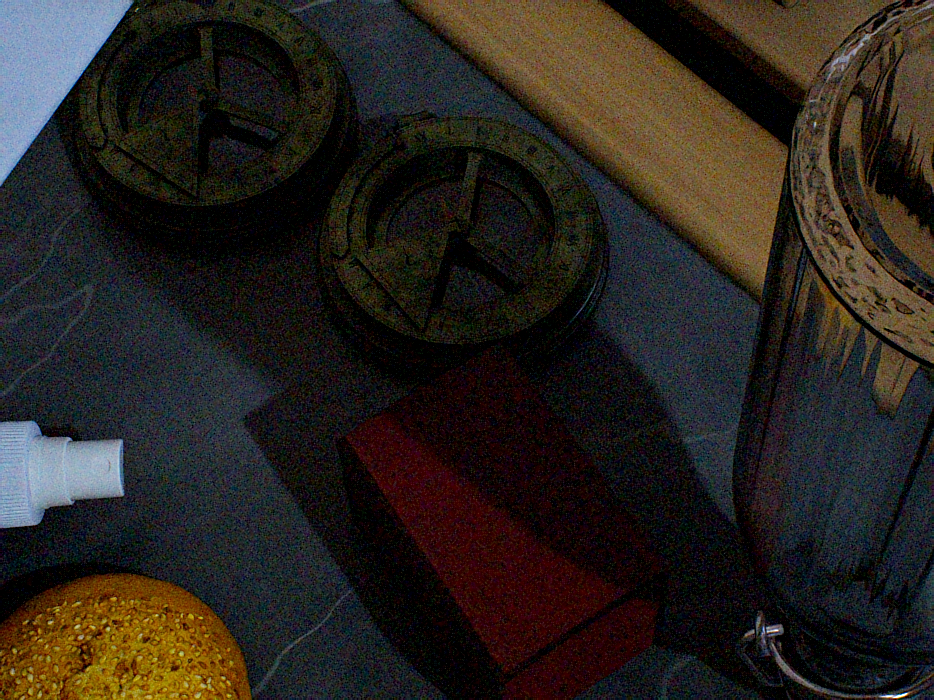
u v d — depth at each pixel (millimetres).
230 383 578
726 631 541
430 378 572
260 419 572
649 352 579
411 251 574
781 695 533
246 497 562
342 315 577
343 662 540
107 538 558
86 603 516
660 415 570
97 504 562
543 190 593
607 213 600
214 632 521
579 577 495
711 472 562
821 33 610
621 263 592
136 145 592
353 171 587
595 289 580
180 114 597
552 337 572
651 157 609
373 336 573
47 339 586
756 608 544
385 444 512
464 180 588
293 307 588
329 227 579
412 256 574
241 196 585
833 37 609
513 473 507
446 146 591
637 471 563
